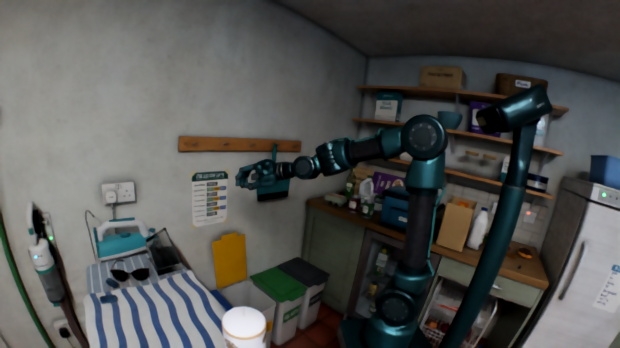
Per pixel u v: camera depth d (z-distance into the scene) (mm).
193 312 582
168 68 874
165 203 1021
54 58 490
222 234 1315
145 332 458
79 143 665
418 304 550
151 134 900
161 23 777
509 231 375
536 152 1210
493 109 340
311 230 1840
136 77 780
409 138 523
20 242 492
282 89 1393
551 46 830
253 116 1291
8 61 334
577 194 838
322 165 687
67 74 554
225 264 1305
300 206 1783
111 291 549
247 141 1284
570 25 577
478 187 1514
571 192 890
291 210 1718
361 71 1969
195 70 972
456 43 1291
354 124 2071
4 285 408
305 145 1668
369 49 1792
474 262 1063
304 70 1483
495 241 393
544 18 647
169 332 486
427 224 545
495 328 1354
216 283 1273
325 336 1539
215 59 1028
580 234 673
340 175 2089
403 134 531
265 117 1355
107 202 777
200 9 880
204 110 1066
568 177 963
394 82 1864
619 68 575
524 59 1132
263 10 1127
